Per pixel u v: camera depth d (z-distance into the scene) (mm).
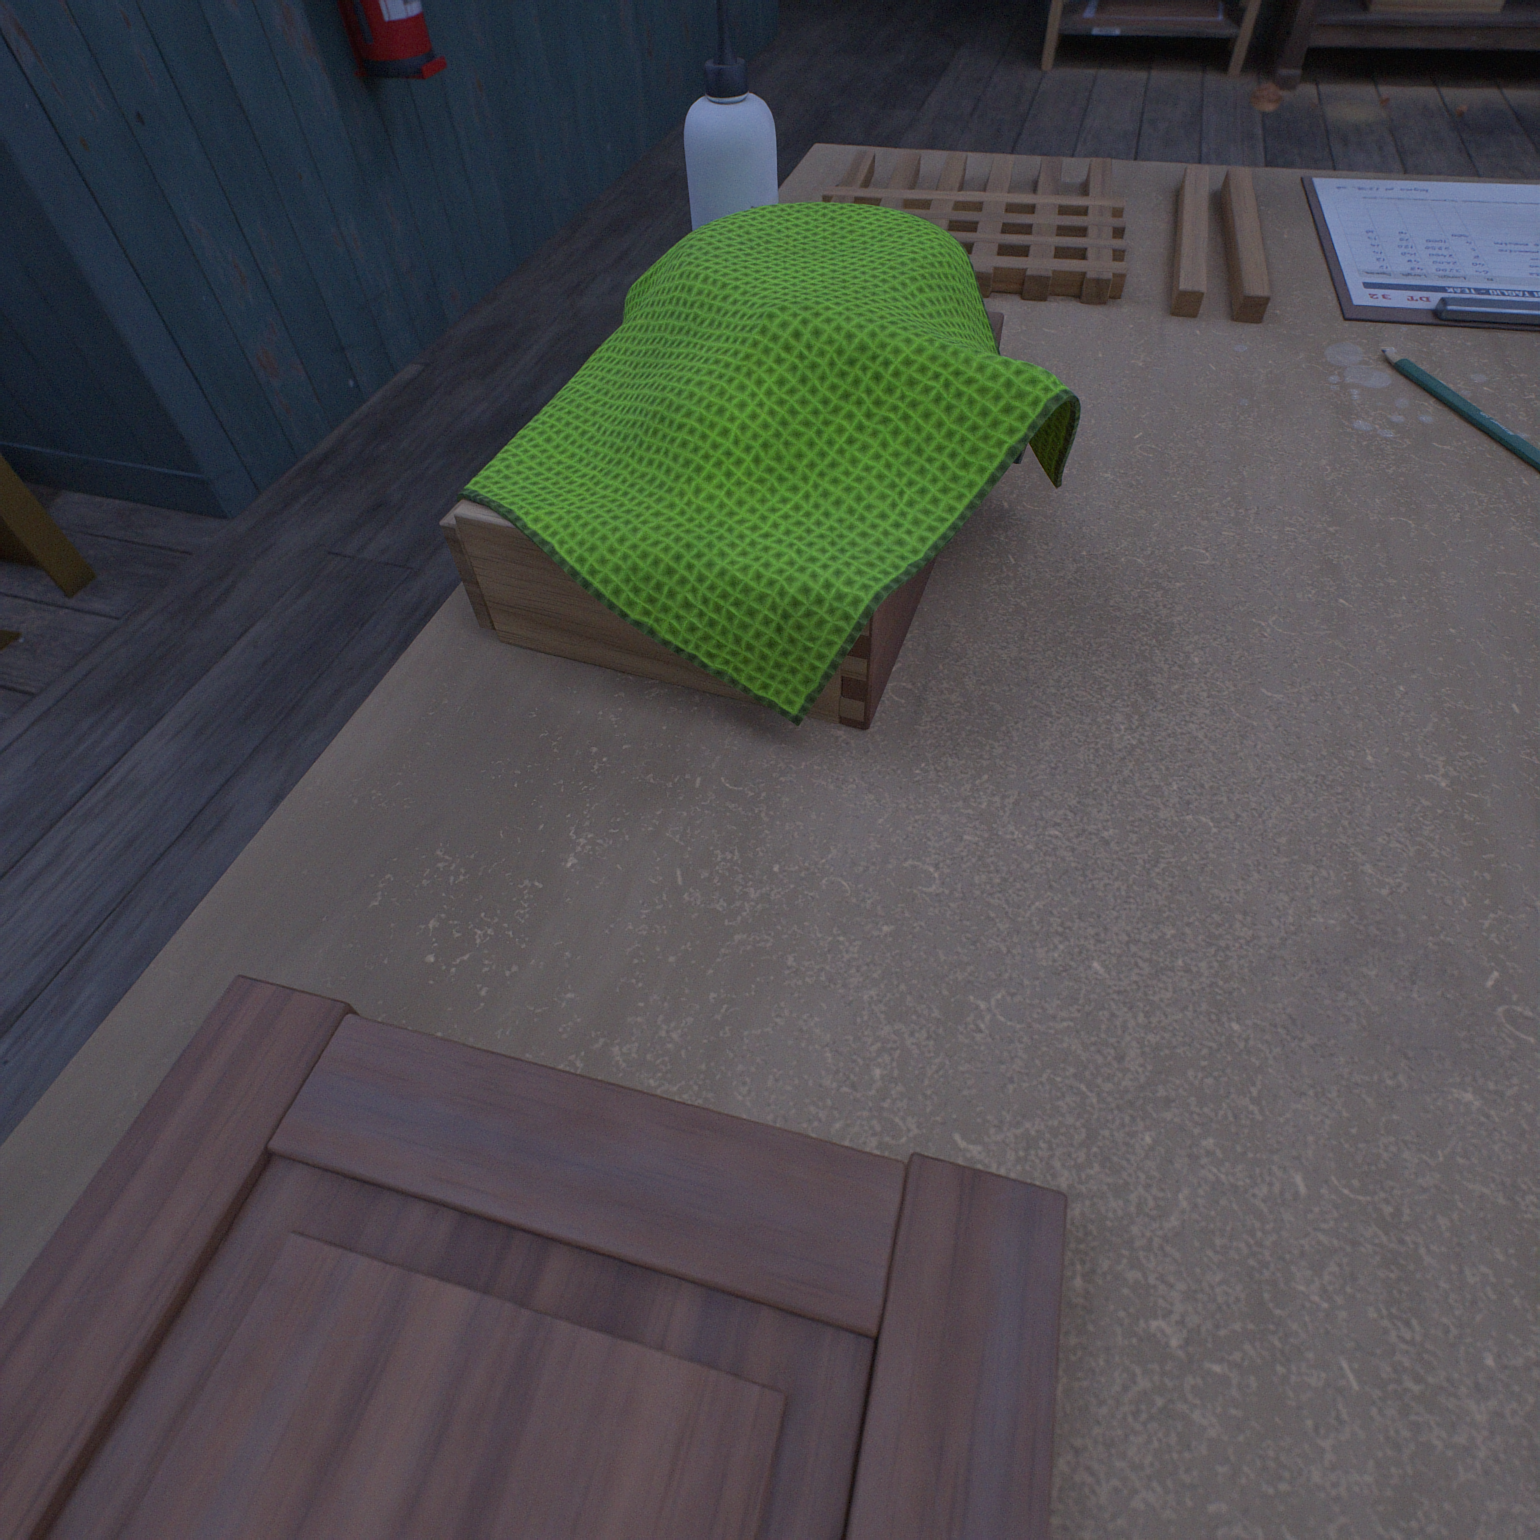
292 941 407
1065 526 579
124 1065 372
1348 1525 267
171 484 1981
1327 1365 292
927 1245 298
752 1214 307
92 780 1539
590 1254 307
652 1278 302
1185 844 421
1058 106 3641
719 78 598
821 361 440
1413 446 620
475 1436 273
